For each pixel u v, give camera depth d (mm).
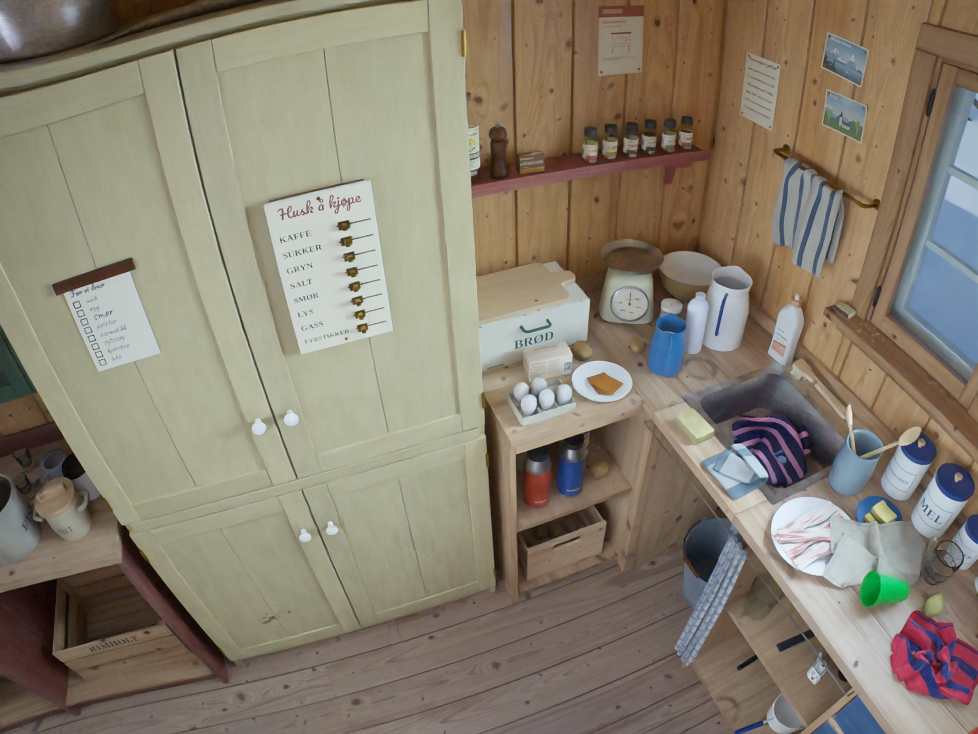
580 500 1991
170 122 908
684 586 2155
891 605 1181
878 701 1013
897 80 1194
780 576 1283
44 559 1313
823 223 1508
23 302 963
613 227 2036
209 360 1222
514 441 1631
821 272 1668
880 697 1019
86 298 1021
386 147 1107
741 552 1433
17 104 770
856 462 1357
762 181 1795
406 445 1578
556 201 1888
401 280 1294
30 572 1279
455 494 1779
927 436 1367
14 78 742
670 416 1678
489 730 1825
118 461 1266
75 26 836
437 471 1691
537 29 1526
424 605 2082
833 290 1639
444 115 1104
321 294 1214
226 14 840
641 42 1649
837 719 1177
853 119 1371
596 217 1980
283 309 1225
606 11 1553
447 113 1104
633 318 1960
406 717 1858
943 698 987
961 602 1155
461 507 1826
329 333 1276
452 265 1312
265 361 1271
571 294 1841
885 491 1429
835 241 1526
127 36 846
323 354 1328
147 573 1548
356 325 1290
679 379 1791
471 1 1417
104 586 1948
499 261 1944
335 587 1833
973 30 980
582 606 2182
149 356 1156
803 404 1722
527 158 1664
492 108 1627
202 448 1344
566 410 1692
